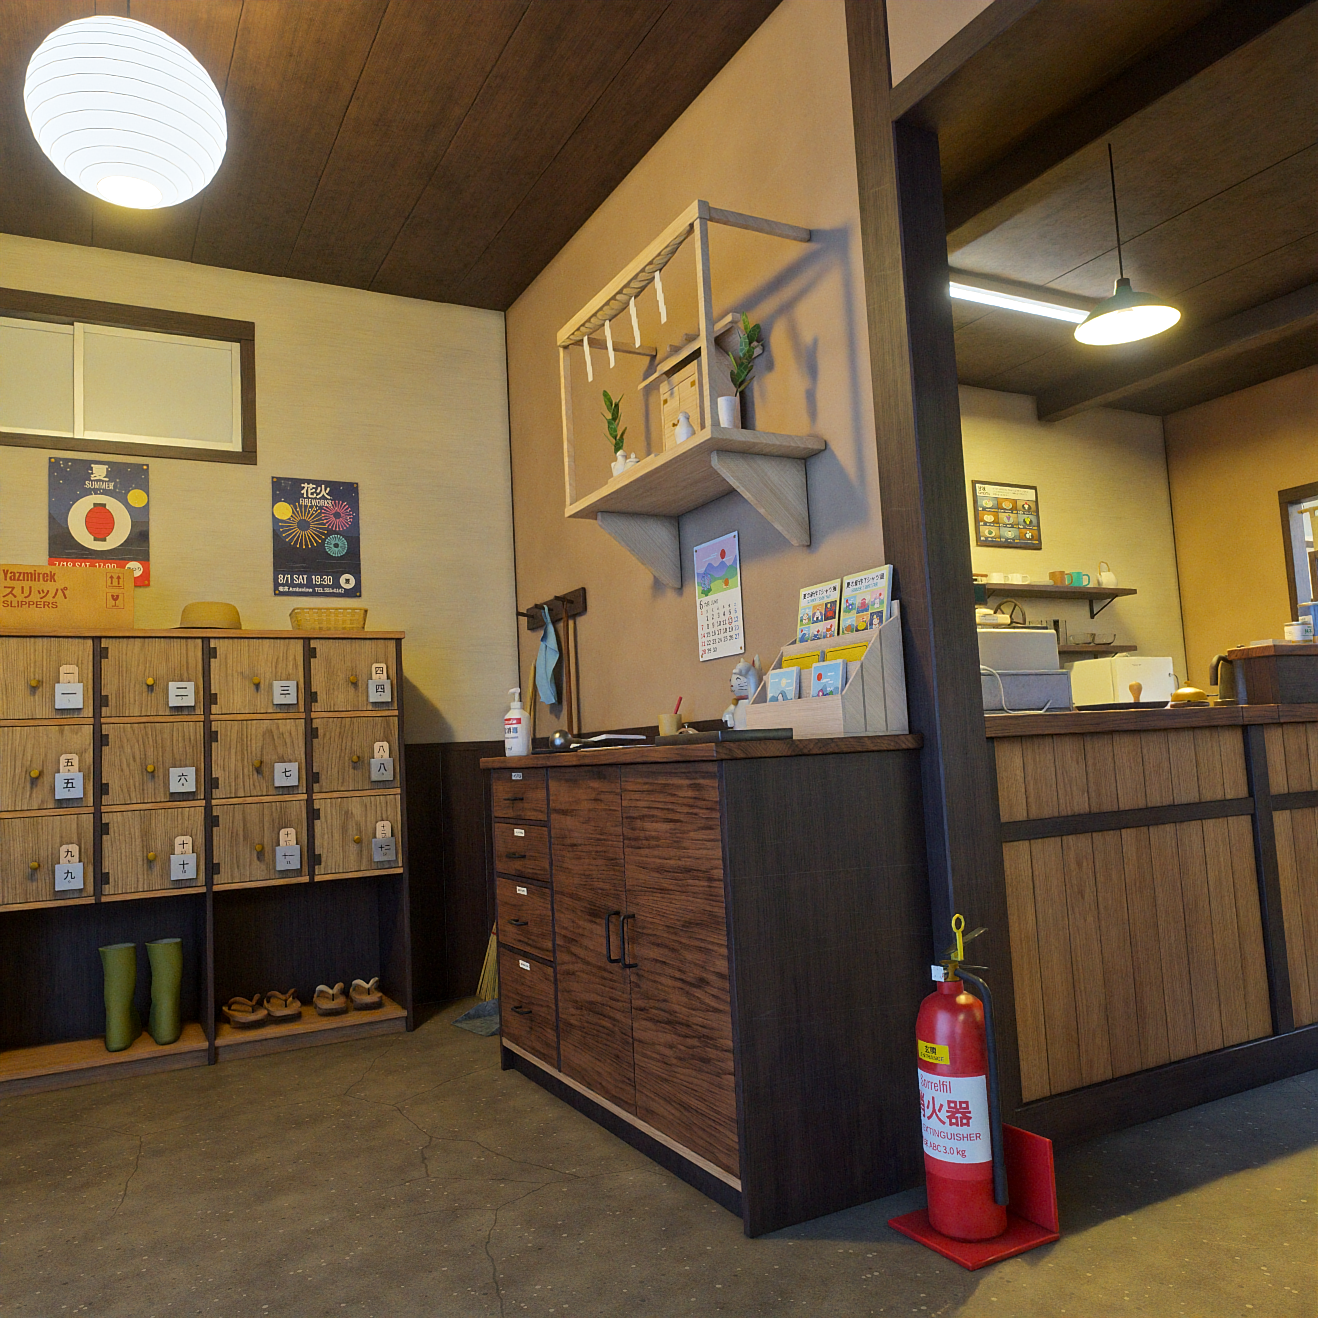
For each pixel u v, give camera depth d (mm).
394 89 2798
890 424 2198
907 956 2056
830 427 2383
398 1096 2733
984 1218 1753
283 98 2809
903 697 2138
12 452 3365
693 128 2914
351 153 3078
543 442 3870
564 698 3706
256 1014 3247
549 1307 1639
